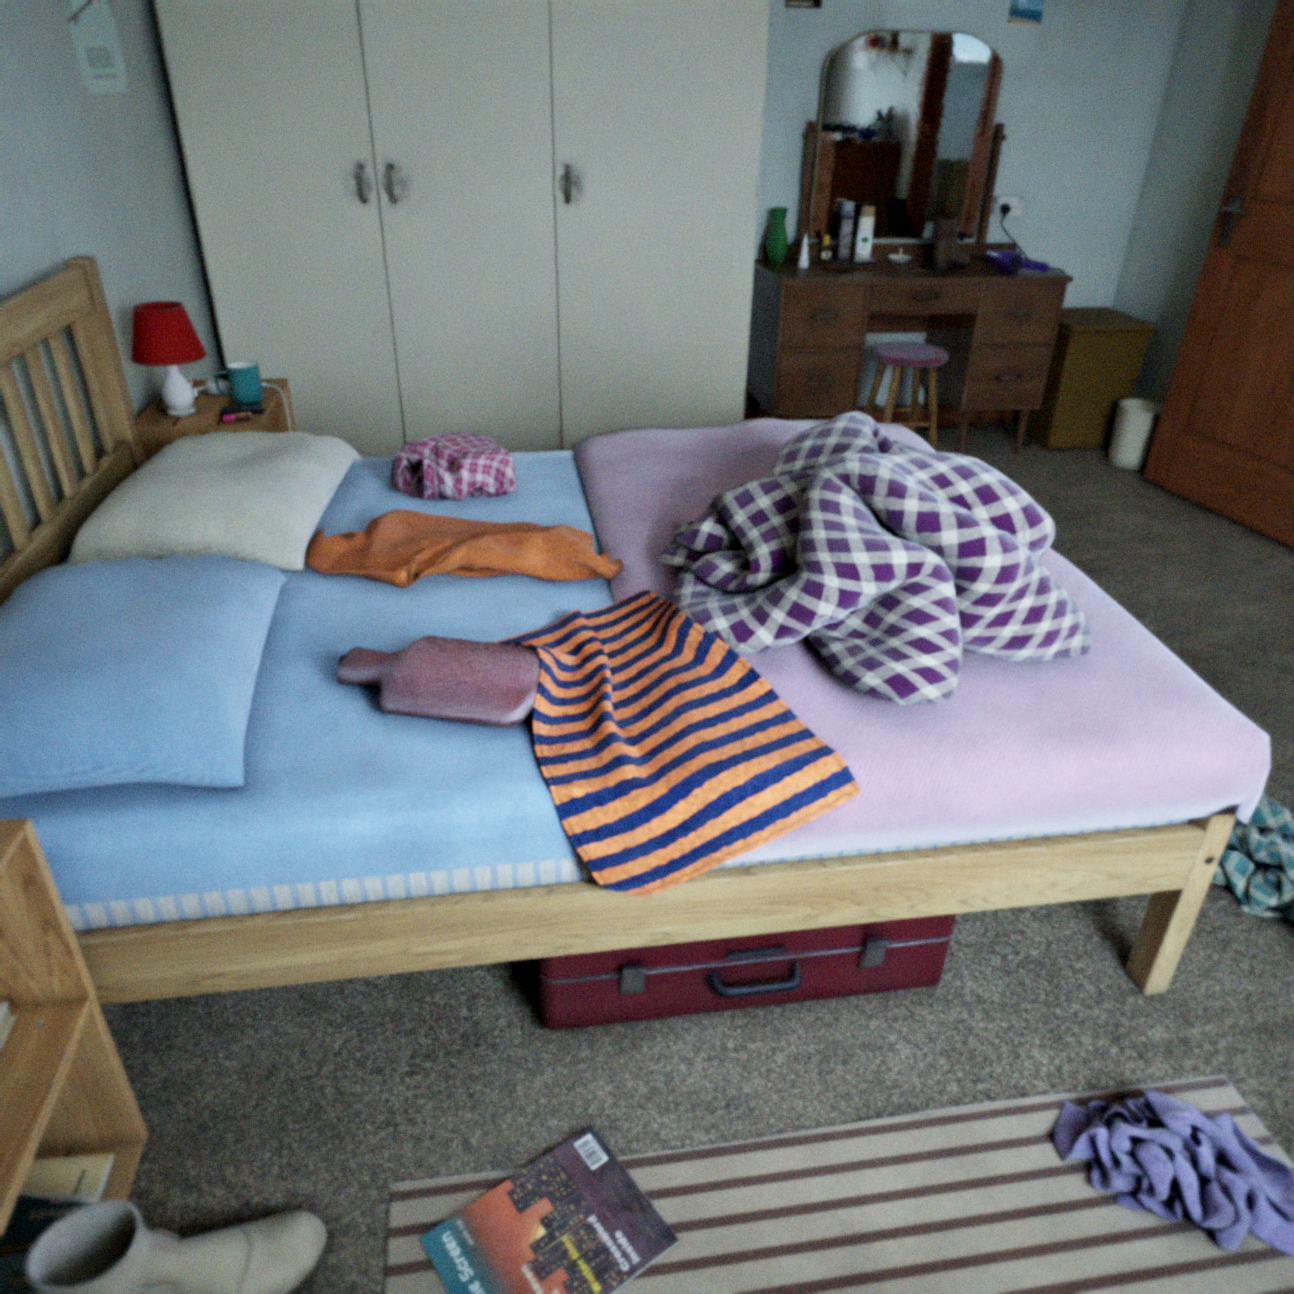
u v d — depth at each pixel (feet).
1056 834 5.015
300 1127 4.847
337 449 7.314
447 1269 4.250
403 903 4.498
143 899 4.329
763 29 10.105
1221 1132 4.634
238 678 4.589
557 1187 4.570
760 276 12.882
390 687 4.782
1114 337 13.126
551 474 7.816
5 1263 4.181
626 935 4.751
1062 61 12.615
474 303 10.995
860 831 4.551
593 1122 4.898
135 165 8.808
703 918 4.775
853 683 4.781
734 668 4.973
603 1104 4.984
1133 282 13.841
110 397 7.446
